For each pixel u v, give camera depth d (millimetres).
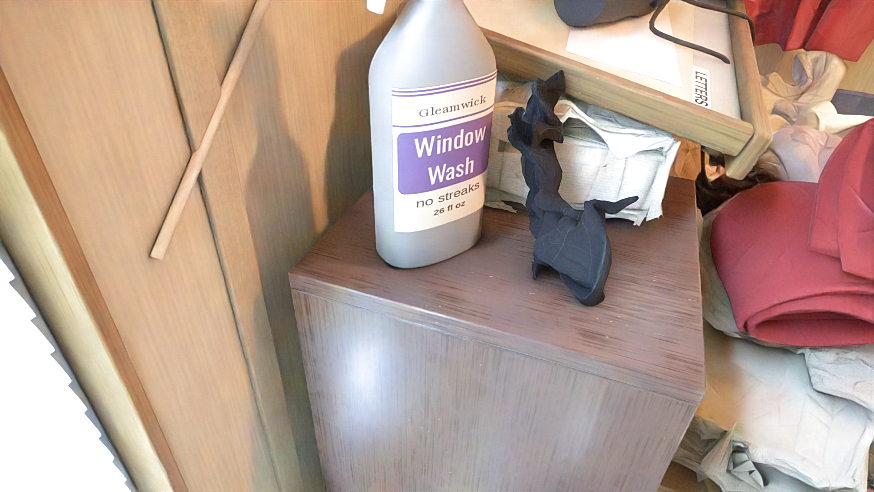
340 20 486
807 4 1276
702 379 344
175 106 329
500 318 386
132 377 338
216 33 347
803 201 554
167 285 357
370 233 470
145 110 309
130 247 321
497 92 483
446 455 481
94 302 299
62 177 271
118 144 297
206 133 350
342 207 575
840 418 526
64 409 261
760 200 580
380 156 380
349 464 553
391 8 578
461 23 344
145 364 354
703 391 340
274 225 460
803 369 566
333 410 508
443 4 335
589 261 402
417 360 424
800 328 557
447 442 470
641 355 360
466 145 389
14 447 242
